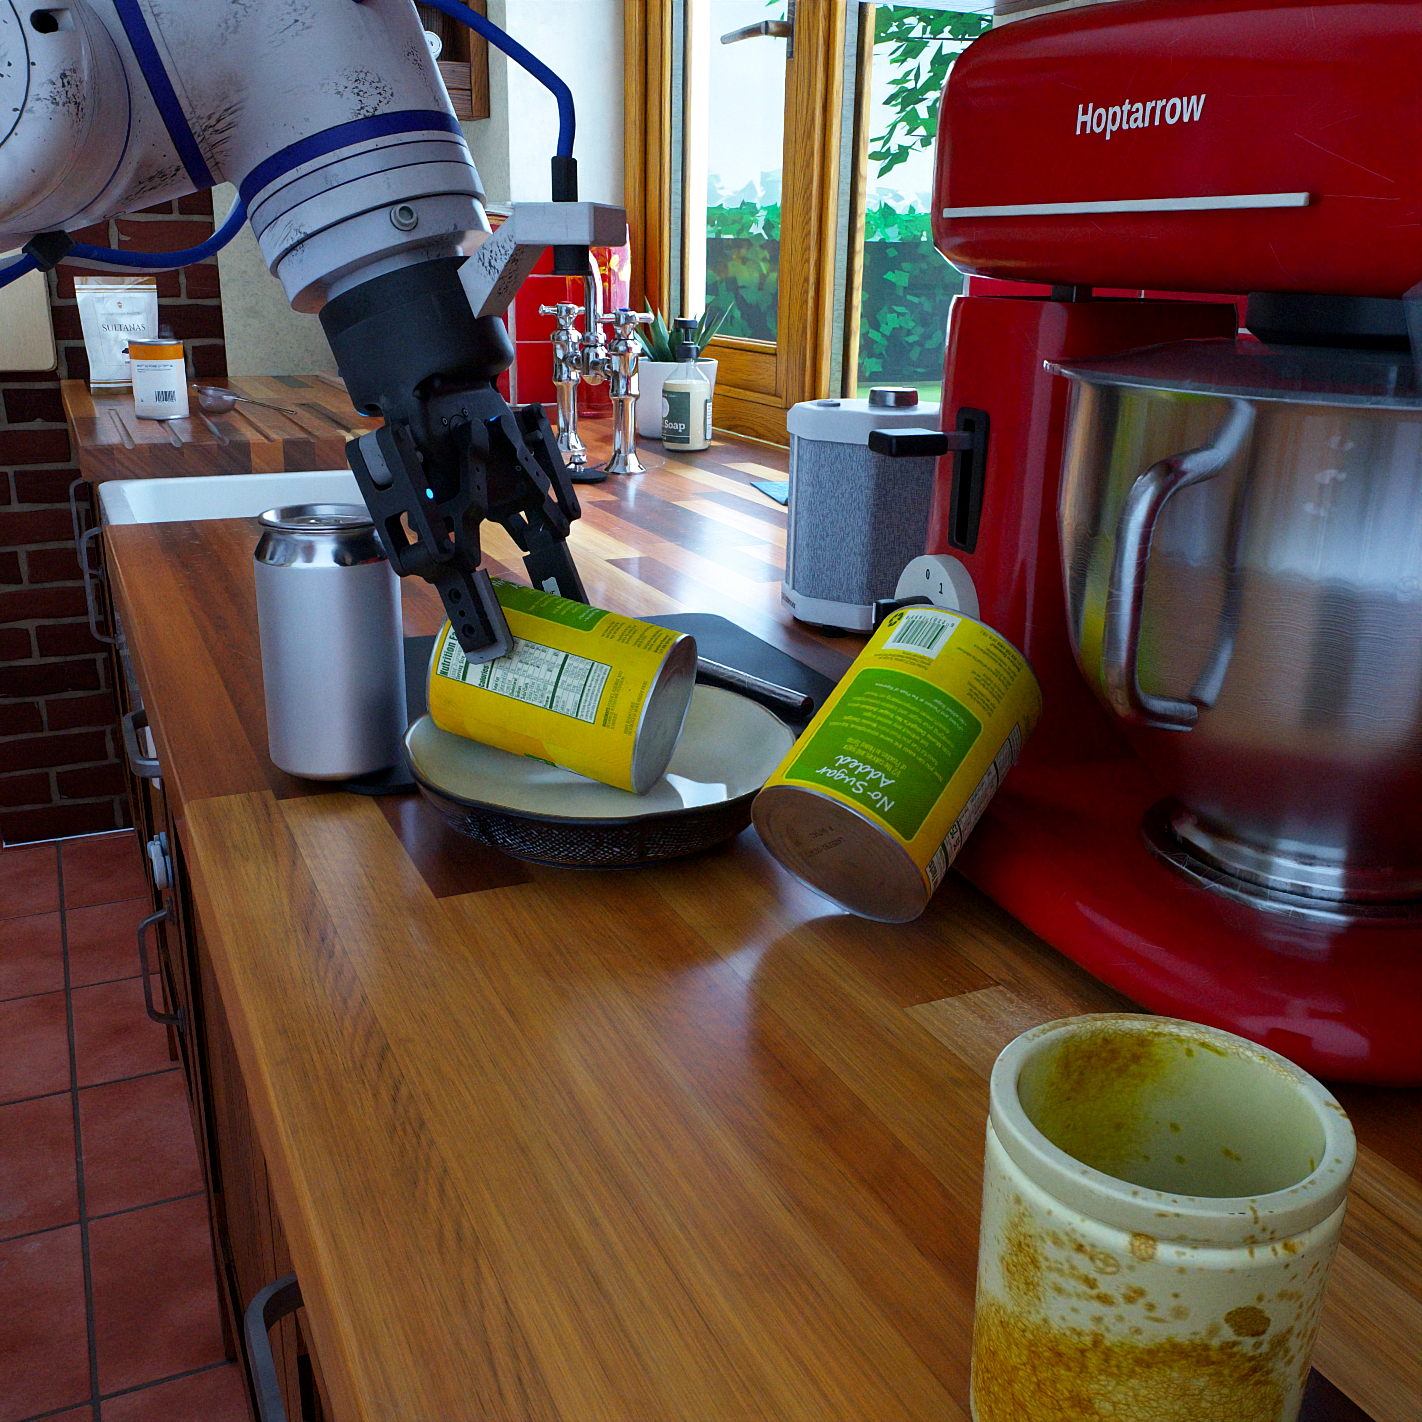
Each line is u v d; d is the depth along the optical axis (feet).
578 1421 1.030
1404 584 1.316
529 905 1.837
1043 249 1.864
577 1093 1.430
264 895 1.851
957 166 2.042
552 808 2.051
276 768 2.299
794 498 3.161
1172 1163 1.072
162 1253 5.558
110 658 8.939
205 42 1.820
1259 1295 0.863
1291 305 1.498
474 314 1.966
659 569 3.782
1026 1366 0.941
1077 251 1.795
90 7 1.664
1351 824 1.508
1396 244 1.336
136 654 3.089
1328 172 1.394
